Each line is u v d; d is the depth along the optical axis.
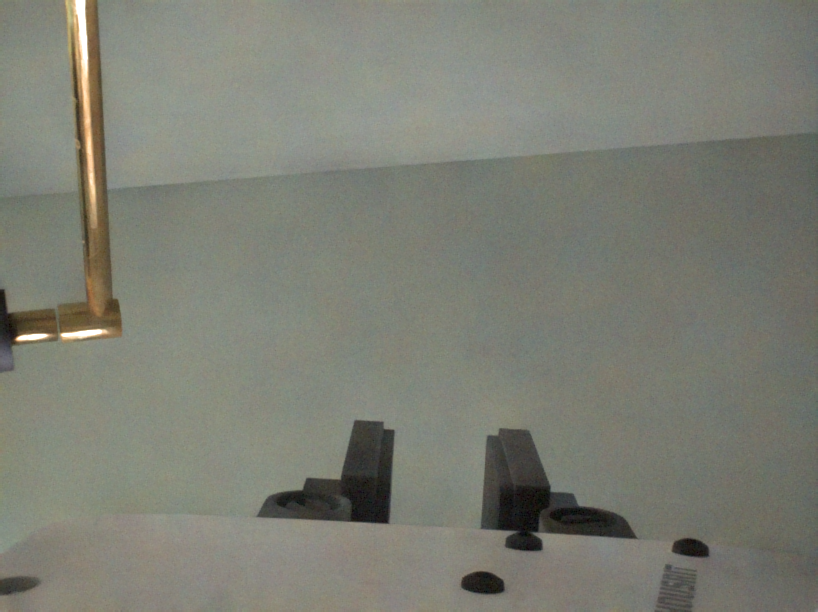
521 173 1.481
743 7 0.967
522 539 0.130
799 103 1.386
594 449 1.473
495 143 1.384
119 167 1.250
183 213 1.372
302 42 0.906
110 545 0.127
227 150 1.237
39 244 1.328
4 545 1.291
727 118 1.418
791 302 1.561
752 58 1.141
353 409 1.401
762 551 0.142
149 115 1.058
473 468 1.431
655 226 1.521
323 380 1.395
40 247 1.328
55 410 1.317
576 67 1.088
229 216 1.385
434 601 0.109
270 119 1.131
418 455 1.416
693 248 1.532
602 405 1.481
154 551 0.124
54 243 1.333
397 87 1.075
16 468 1.301
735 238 1.548
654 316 1.509
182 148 1.202
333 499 0.178
